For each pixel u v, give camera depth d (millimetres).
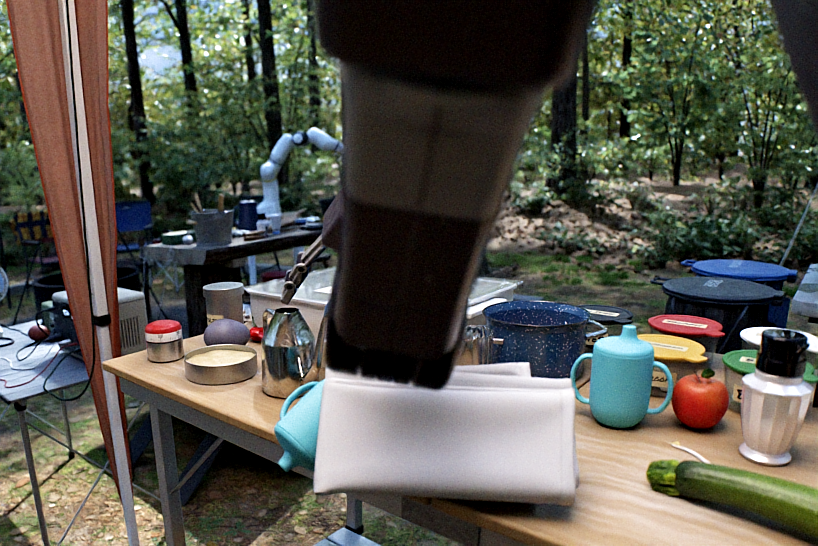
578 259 6099
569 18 166
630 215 9313
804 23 145
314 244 793
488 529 514
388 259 305
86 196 1462
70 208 1498
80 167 1421
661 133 12127
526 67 183
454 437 538
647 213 9204
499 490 501
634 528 461
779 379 497
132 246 6933
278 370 822
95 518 2158
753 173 8587
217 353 983
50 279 4966
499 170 237
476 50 184
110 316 1568
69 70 1380
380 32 191
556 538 466
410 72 200
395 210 274
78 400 3363
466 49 185
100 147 1445
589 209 10230
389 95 216
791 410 490
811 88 157
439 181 250
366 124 236
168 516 1091
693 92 11503
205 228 3153
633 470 549
